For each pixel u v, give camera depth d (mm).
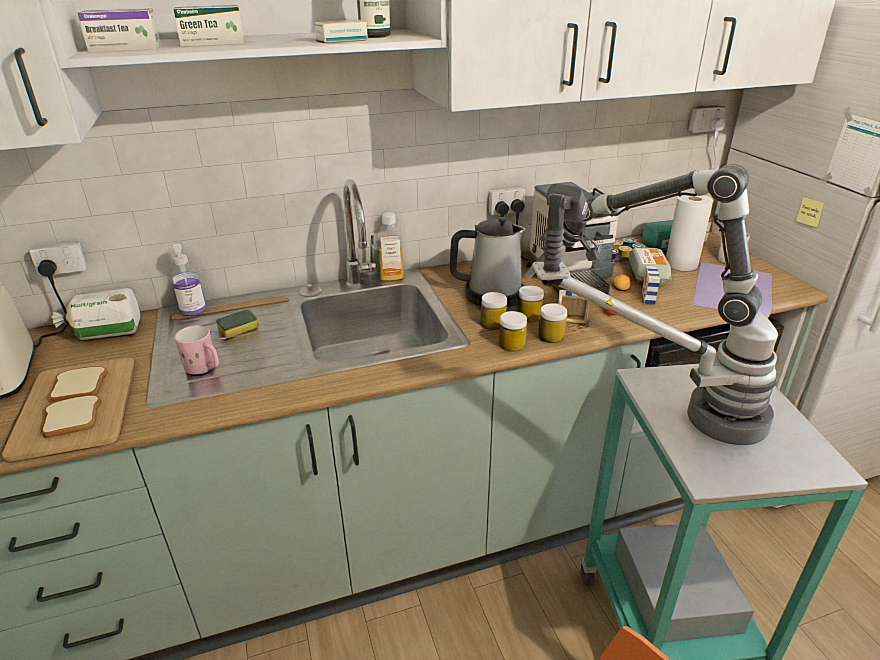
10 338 1428
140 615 1578
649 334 1649
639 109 1973
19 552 1367
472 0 1341
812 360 1945
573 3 1416
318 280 1904
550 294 1835
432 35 1431
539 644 1824
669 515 2242
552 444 1768
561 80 1499
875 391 2036
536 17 1404
